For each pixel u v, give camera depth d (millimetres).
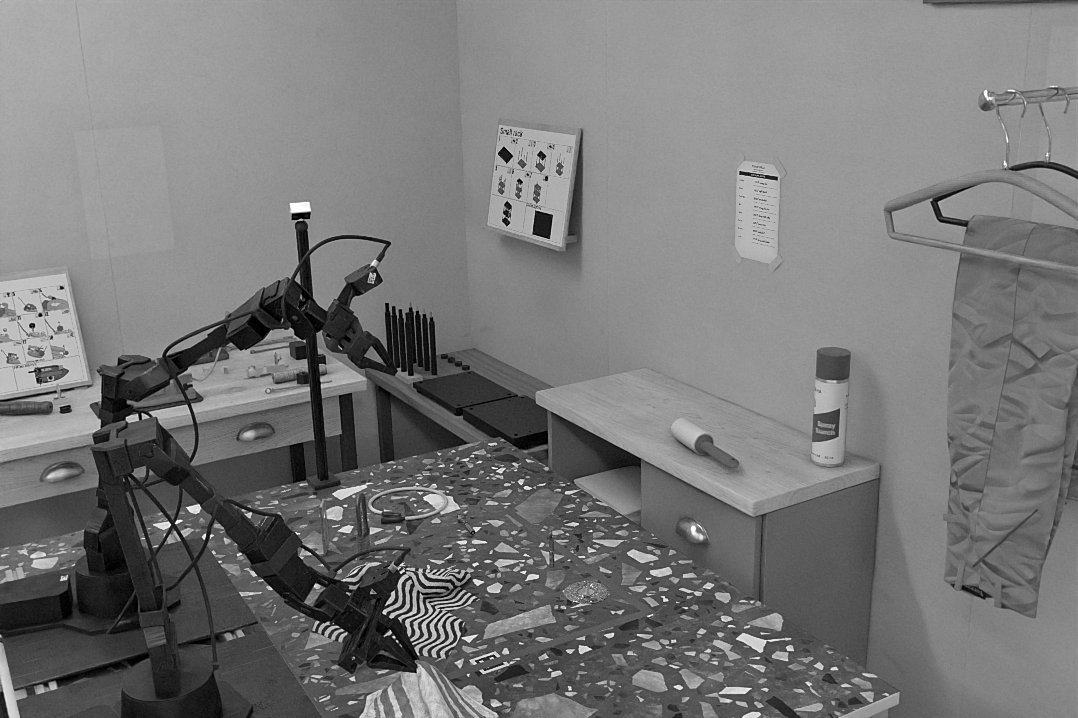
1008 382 1725
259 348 3356
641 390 2769
